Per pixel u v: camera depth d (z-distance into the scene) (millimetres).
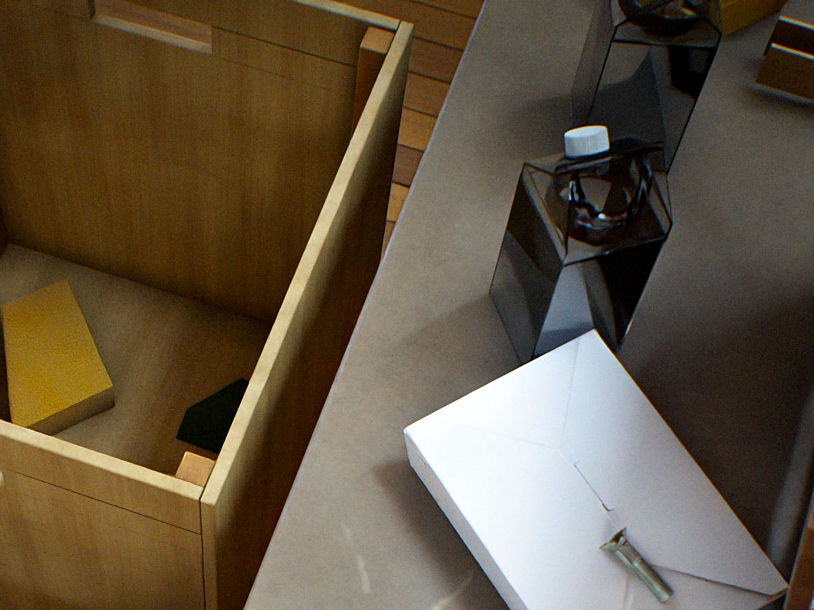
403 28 1311
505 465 996
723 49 1179
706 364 1078
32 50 1511
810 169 1138
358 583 1019
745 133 1150
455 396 1069
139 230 1735
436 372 1076
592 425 1004
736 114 1156
